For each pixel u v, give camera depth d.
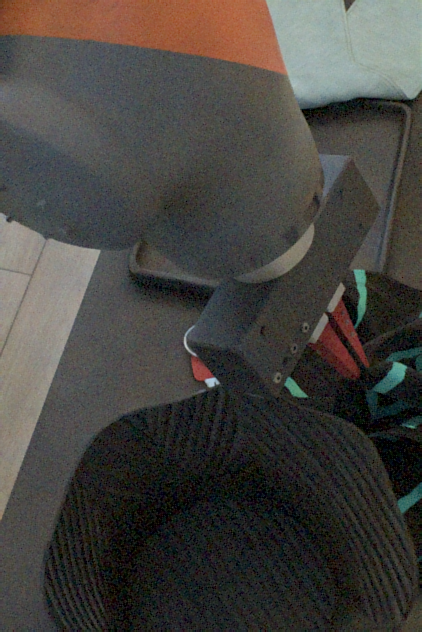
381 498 0.701
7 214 0.576
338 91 0.928
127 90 0.527
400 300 0.857
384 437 0.791
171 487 0.761
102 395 0.837
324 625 0.743
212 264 0.631
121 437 0.730
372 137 0.933
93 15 0.523
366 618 0.683
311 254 0.686
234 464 0.760
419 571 0.756
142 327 0.863
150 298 0.874
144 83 0.528
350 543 0.722
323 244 0.693
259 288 0.671
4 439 1.904
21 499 0.801
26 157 0.529
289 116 0.601
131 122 0.531
